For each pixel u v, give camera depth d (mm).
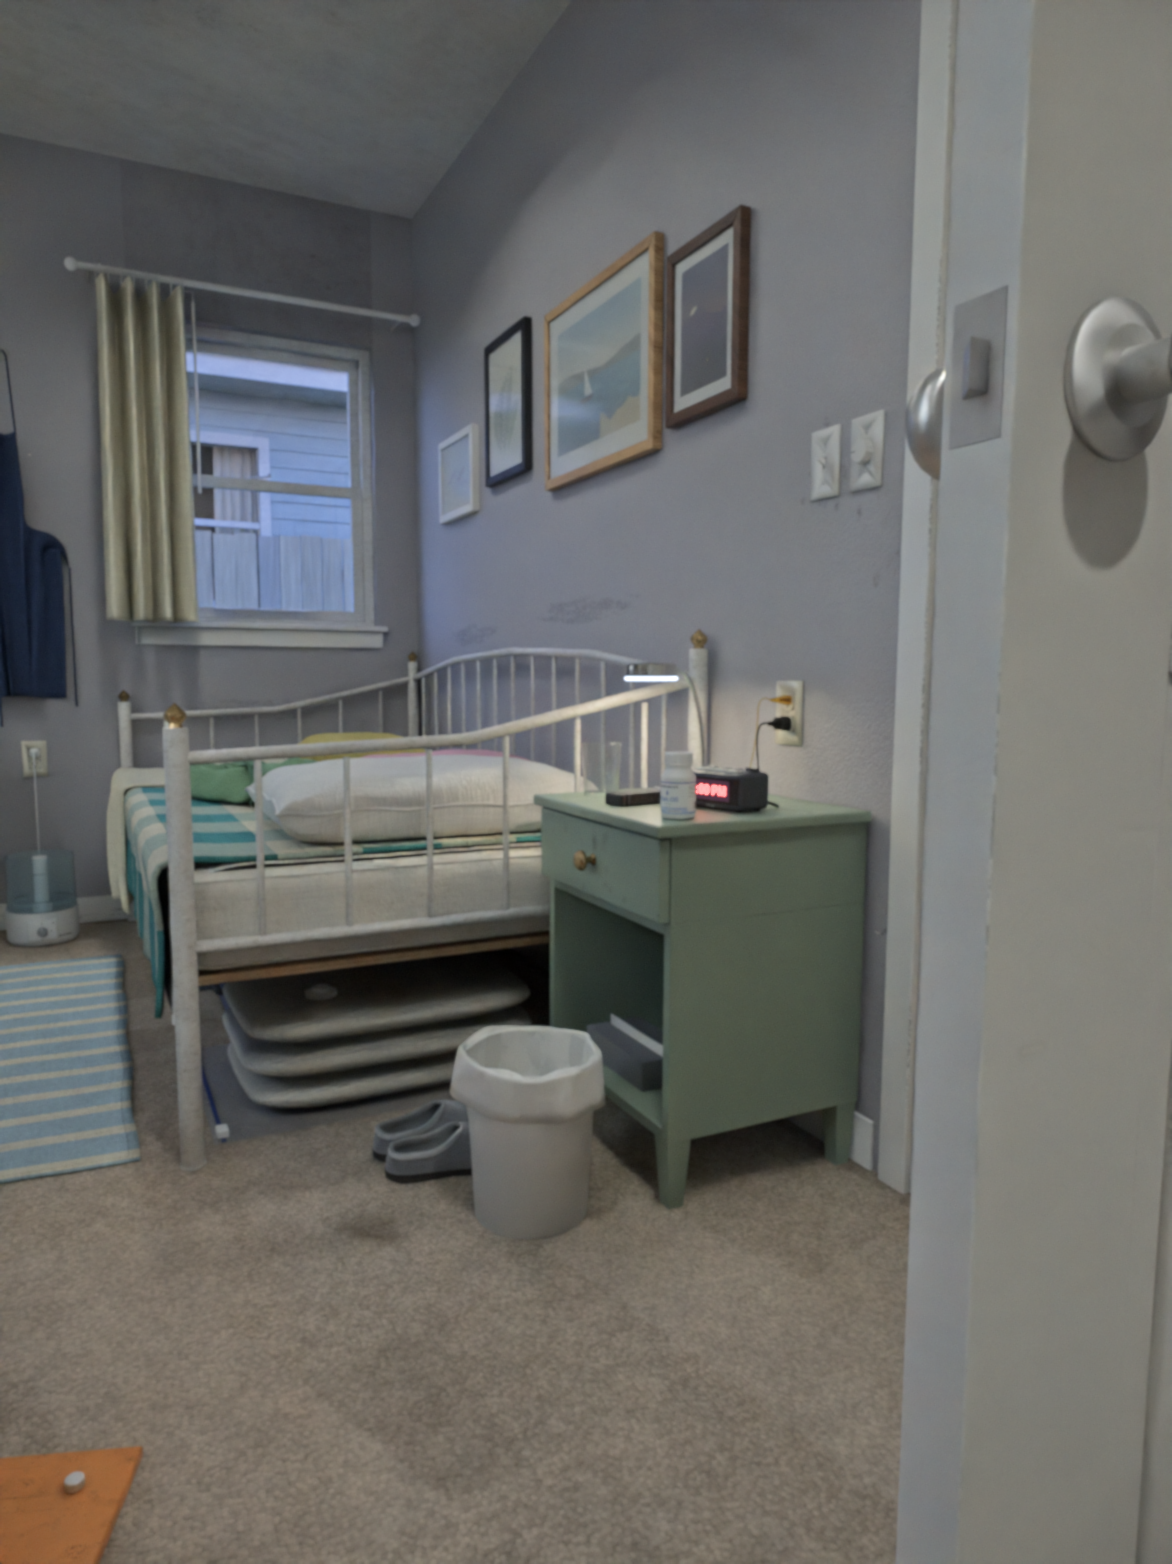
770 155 1799
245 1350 1225
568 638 2624
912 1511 461
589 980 1910
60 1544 935
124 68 2726
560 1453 1064
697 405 1999
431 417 3519
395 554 3708
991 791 404
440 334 3397
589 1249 1444
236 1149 1748
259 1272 1386
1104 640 425
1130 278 411
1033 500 397
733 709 1978
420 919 1817
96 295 3085
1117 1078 460
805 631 1773
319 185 3370
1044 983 429
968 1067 421
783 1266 1404
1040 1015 430
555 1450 1068
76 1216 1529
